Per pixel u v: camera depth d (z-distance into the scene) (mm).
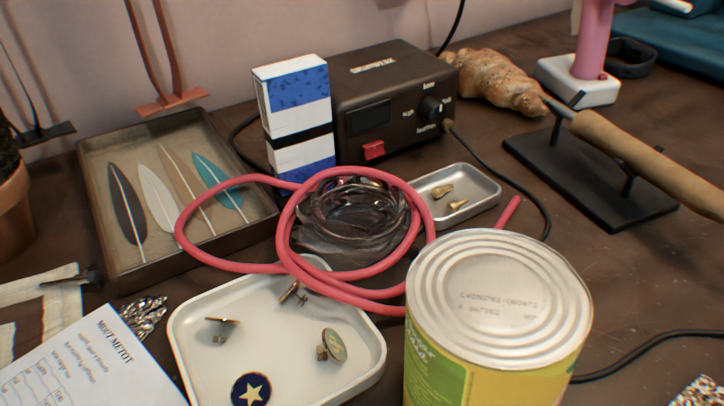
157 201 420
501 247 228
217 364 295
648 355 293
